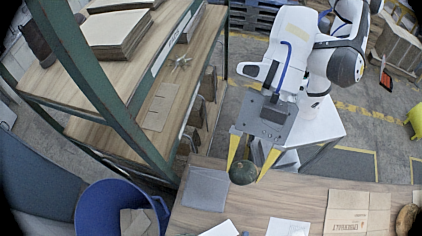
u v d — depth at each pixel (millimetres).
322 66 347
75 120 829
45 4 138
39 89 445
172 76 938
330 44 321
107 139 773
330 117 947
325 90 766
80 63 236
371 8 418
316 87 772
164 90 892
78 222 847
